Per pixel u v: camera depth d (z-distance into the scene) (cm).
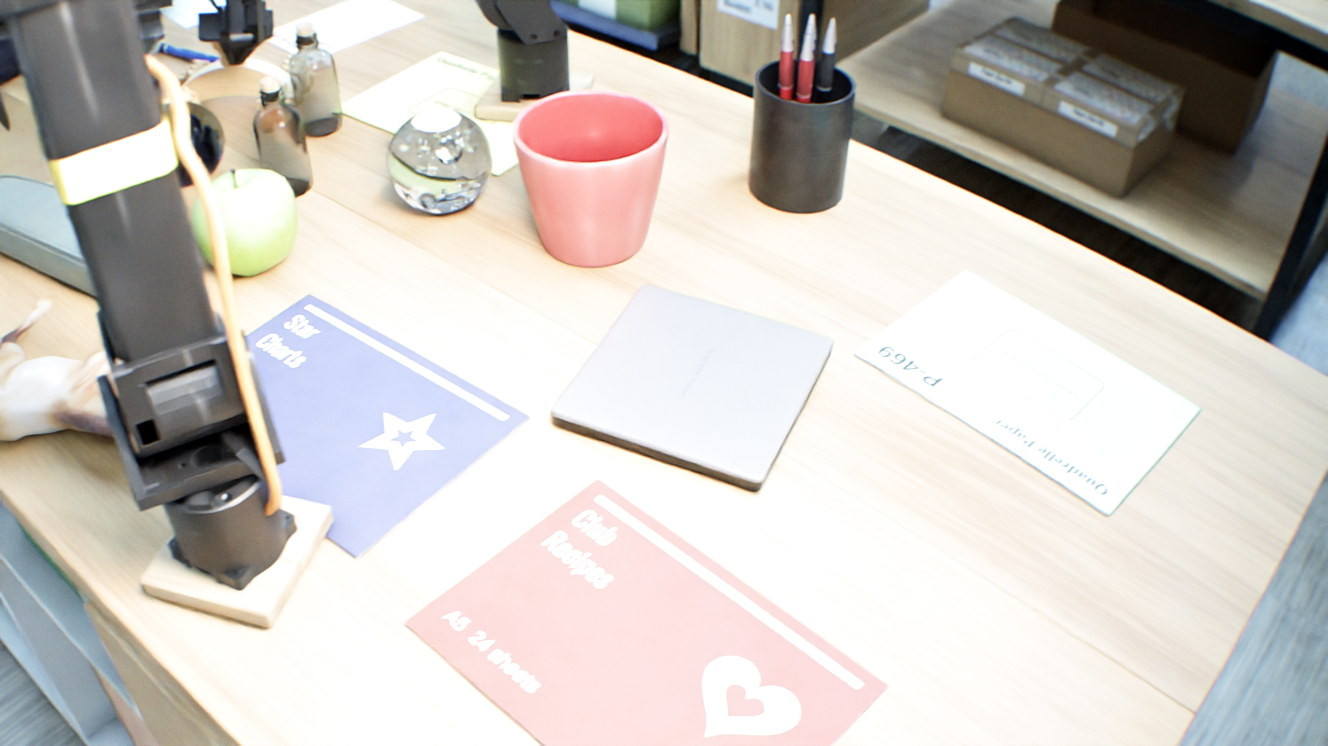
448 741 59.5
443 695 61.4
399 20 115.3
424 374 77.6
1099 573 62.9
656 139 81.0
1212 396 71.7
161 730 76.4
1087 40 219.3
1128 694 57.5
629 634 62.7
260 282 86.4
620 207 79.5
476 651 62.7
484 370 77.8
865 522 66.8
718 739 58.0
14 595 134.1
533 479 71.0
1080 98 196.1
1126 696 57.5
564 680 61.1
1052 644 60.1
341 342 80.5
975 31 247.8
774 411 71.3
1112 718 56.7
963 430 71.1
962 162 253.2
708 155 93.7
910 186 89.3
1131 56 214.3
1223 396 71.6
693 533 67.3
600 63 105.8
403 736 59.9
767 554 65.8
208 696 62.4
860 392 73.9
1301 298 216.2
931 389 73.3
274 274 86.9
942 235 84.8
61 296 87.9
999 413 71.4
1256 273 184.1
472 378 77.4
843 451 70.6
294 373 78.7
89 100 46.2
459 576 66.5
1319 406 70.4
